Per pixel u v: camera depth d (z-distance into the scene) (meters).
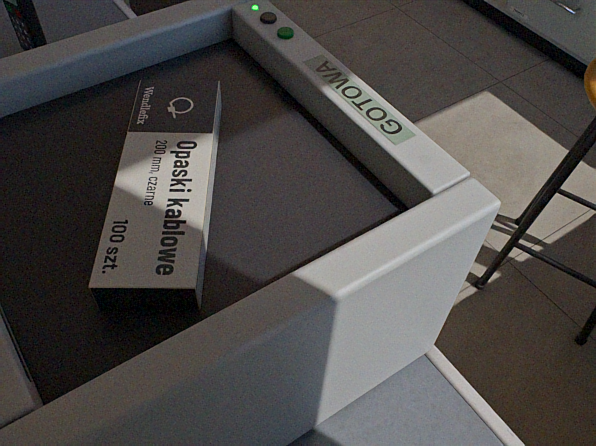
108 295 0.389
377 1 2.513
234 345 0.352
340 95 0.502
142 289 0.384
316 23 2.395
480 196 0.434
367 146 0.484
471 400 0.598
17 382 0.334
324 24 2.392
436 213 0.422
